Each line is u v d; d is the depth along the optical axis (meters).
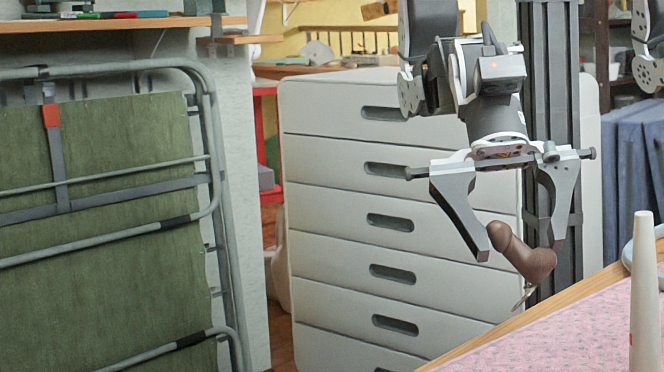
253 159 2.033
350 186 2.028
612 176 2.555
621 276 0.882
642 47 1.103
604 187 2.564
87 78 1.695
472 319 1.863
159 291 1.666
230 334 1.766
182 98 1.733
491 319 1.828
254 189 2.039
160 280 1.670
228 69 1.964
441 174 0.686
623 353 0.679
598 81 2.865
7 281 1.443
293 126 2.120
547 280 0.980
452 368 0.658
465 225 0.662
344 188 2.041
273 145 4.389
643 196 2.540
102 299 1.572
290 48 4.970
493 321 1.825
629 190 2.526
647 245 0.536
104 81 1.723
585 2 2.910
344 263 2.072
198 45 1.896
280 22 4.902
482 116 0.717
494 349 0.692
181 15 1.756
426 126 1.869
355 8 5.380
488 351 0.689
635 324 0.542
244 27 1.994
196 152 1.905
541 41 0.946
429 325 1.934
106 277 1.581
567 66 0.974
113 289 1.591
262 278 2.071
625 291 0.825
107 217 1.588
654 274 0.540
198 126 1.906
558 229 0.675
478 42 0.770
